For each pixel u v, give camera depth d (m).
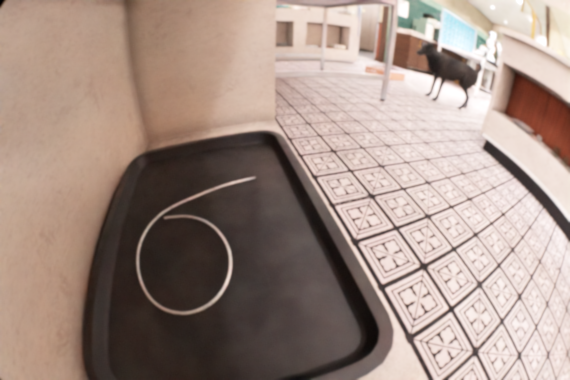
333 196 0.739
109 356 0.120
